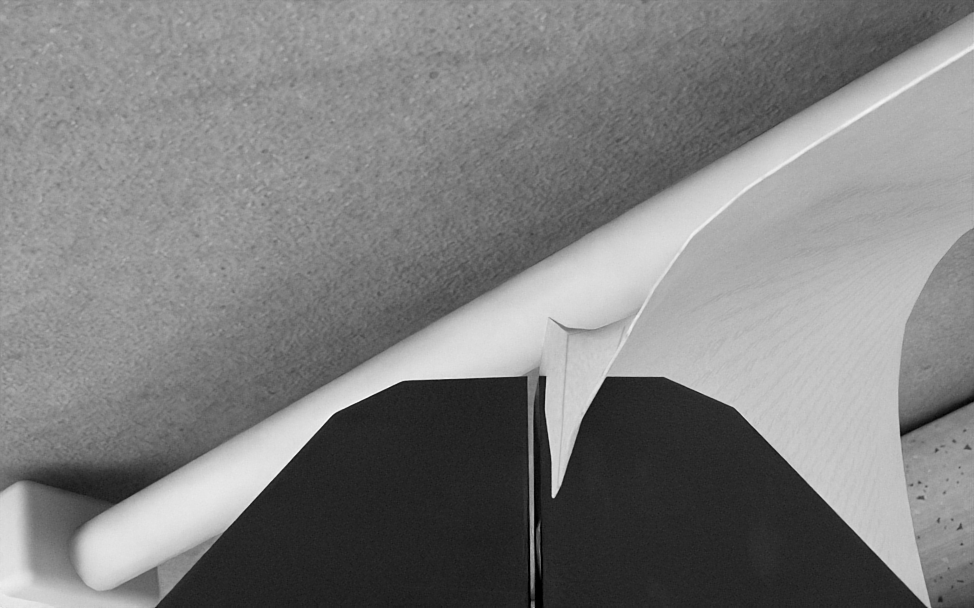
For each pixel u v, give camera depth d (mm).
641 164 270
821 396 221
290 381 319
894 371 303
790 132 231
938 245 199
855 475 274
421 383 98
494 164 258
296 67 221
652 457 87
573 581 75
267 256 269
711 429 90
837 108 226
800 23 238
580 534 79
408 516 82
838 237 107
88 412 310
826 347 195
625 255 246
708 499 82
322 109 233
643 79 245
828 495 254
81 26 201
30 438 315
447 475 86
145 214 247
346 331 303
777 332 150
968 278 351
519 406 94
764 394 172
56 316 271
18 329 272
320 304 290
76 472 337
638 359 115
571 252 254
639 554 77
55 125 219
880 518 304
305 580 76
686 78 247
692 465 86
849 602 72
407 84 232
